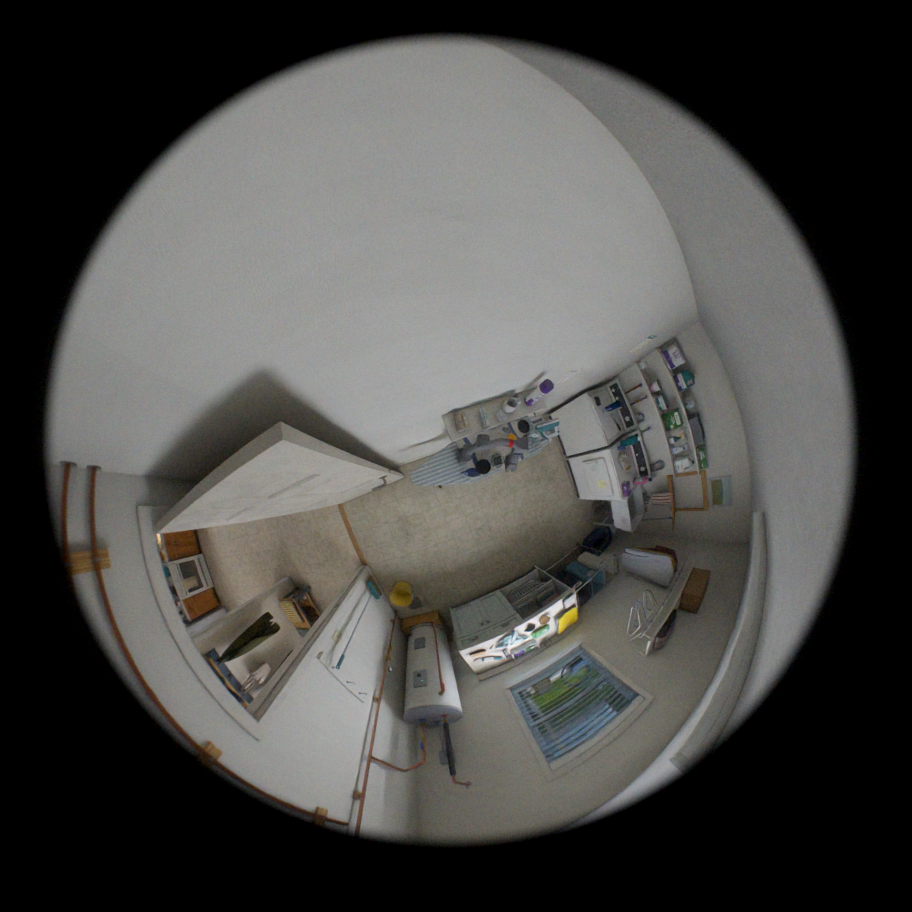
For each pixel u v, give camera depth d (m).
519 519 2.246
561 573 1.825
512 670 0.841
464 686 0.766
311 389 0.365
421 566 1.956
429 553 2.011
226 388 0.184
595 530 2.296
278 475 0.342
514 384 0.922
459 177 0.068
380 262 0.170
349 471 0.650
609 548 2.004
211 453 0.275
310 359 0.282
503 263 0.224
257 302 0.115
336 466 0.509
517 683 0.652
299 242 0.084
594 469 1.928
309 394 0.377
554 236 0.160
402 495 2.132
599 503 2.364
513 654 0.951
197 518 0.187
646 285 0.246
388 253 0.160
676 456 1.155
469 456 1.294
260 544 1.572
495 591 1.864
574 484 2.421
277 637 0.700
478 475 1.416
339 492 1.100
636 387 1.515
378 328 0.301
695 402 0.799
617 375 1.797
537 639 1.069
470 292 0.286
